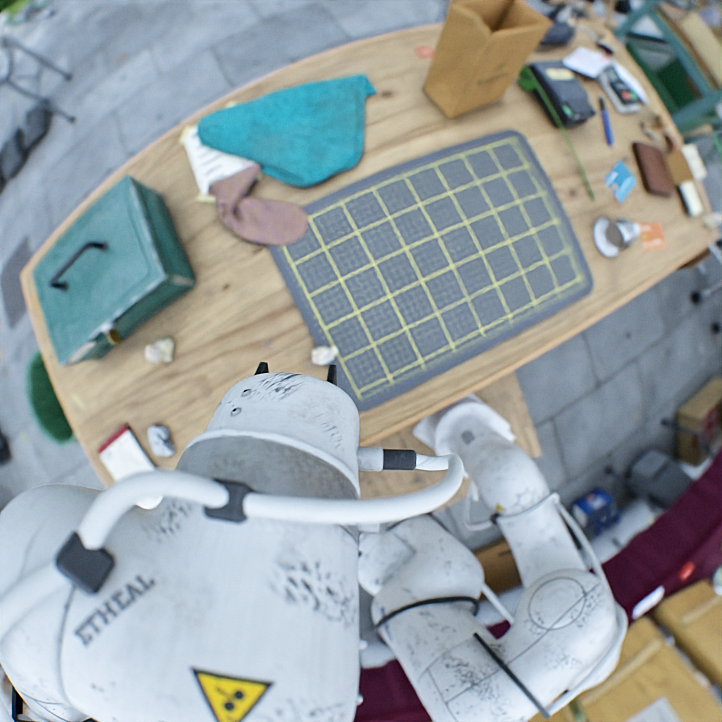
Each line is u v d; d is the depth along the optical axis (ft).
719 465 2.315
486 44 0.713
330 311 1.385
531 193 1.309
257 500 0.243
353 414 0.479
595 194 1.315
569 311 1.411
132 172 1.260
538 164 1.283
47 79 2.825
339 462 0.355
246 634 0.168
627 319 3.847
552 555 0.979
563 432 4.080
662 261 1.368
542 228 1.336
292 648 0.173
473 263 1.362
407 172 1.295
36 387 1.861
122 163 3.376
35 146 3.139
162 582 0.175
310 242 1.339
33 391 1.829
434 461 0.441
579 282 1.376
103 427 1.465
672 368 3.982
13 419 3.943
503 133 1.259
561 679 0.368
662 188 1.240
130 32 2.850
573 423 4.064
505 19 0.768
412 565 0.891
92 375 1.420
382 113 1.255
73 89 2.992
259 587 0.201
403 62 1.201
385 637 0.744
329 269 1.358
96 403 1.444
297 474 0.300
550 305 1.393
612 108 1.213
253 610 0.185
